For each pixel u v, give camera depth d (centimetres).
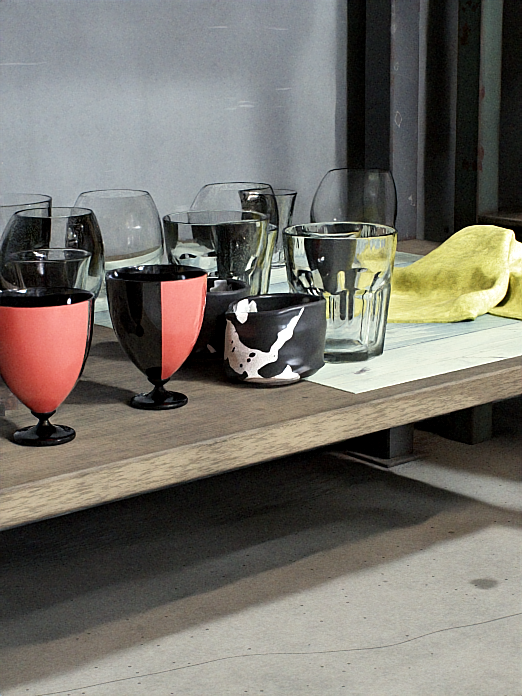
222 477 163.5
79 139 142.3
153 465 83.4
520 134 184.8
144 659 116.8
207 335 102.6
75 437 86.8
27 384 83.5
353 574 134.4
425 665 115.2
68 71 140.3
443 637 120.4
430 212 176.4
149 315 89.9
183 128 150.3
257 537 144.3
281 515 150.7
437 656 116.8
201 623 123.7
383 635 120.9
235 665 115.6
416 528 146.4
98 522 149.1
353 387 97.7
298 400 94.7
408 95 160.1
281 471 165.4
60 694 110.9
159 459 83.6
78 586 132.2
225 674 114.0
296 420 90.3
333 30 161.4
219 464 86.6
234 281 106.5
